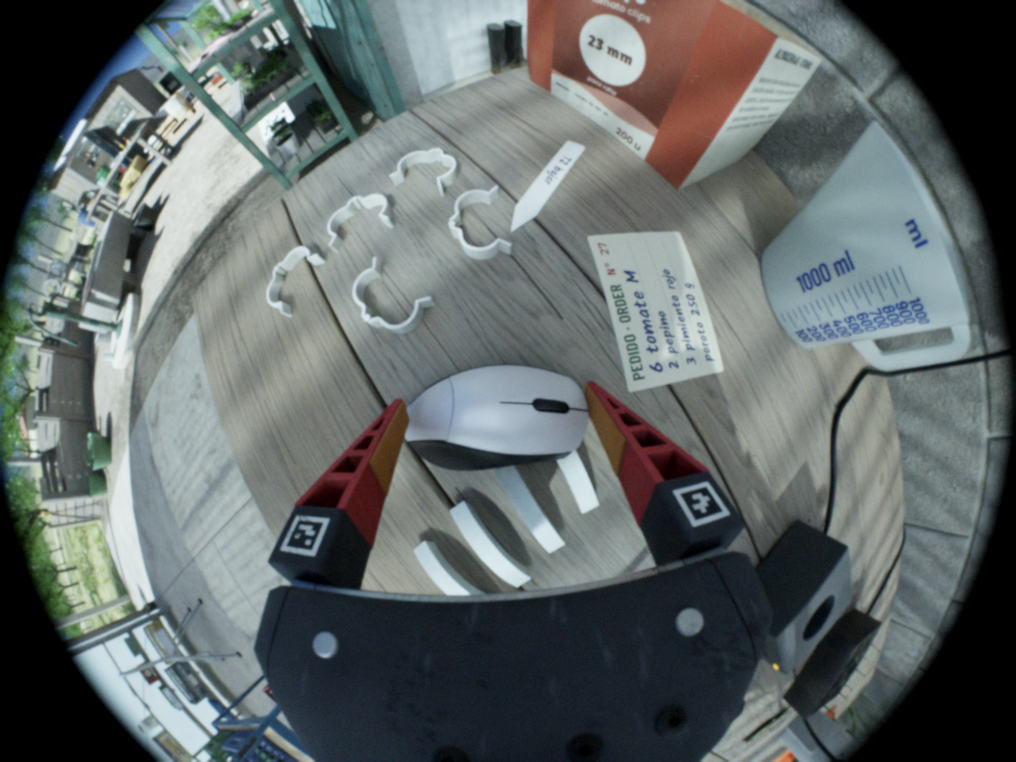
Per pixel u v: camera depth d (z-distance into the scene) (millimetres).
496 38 914
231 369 174
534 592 58
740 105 83
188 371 1094
